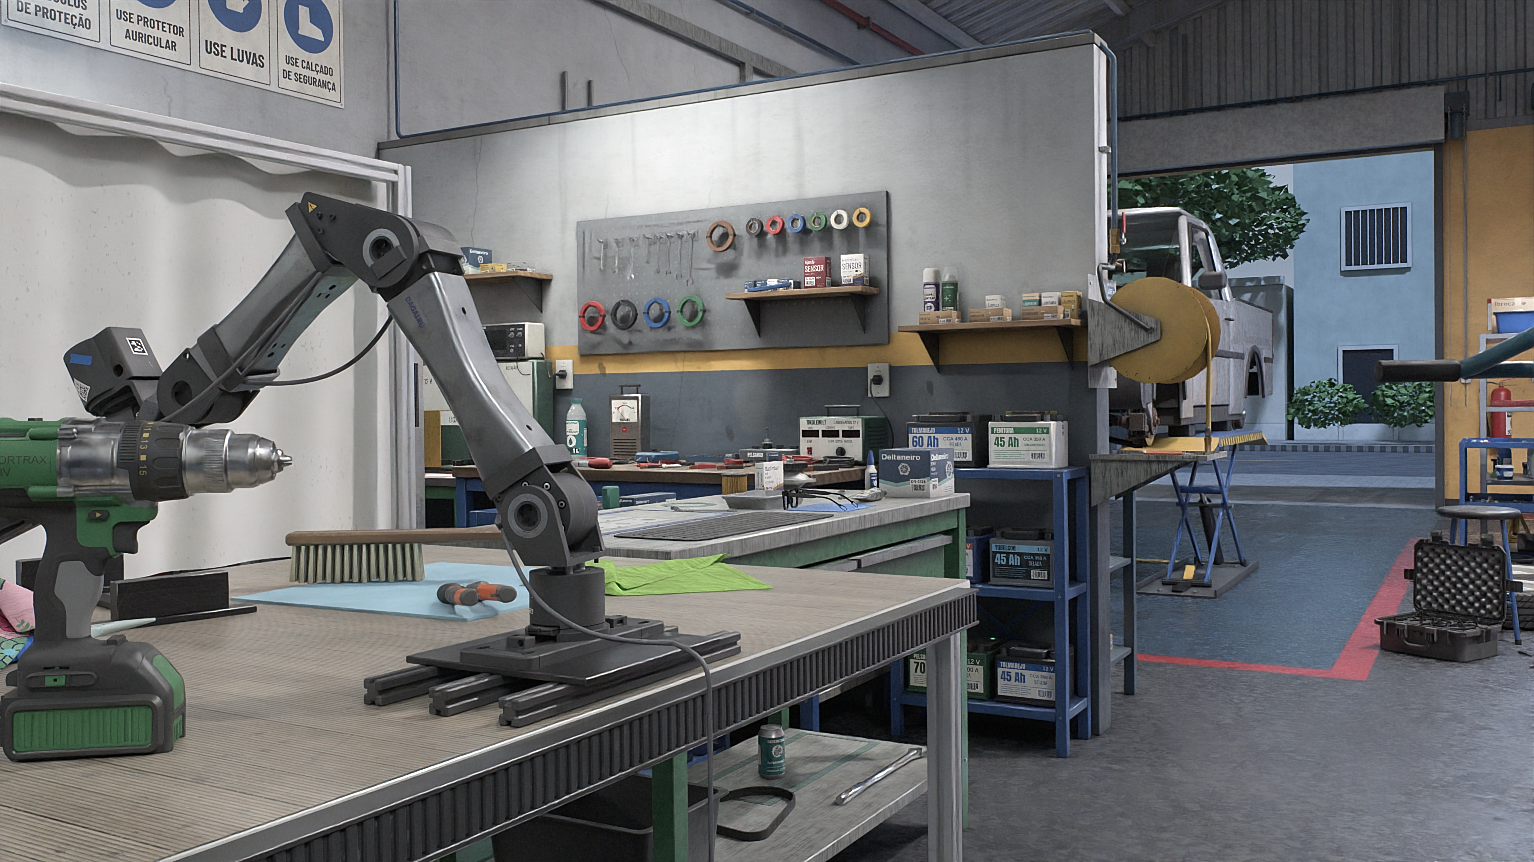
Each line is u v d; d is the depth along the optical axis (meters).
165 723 0.868
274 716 0.966
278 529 1.983
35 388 1.642
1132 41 13.642
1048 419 4.075
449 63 6.259
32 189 1.638
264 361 1.179
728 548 2.294
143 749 0.858
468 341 1.107
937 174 4.504
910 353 4.566
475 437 1.085
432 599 1.515
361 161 2.052
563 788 0.899
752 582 1.643
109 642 0.874
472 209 5.580
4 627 1.198
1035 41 4.389
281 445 1.988
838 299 4.688
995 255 4.403
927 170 4.522
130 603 1.359
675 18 7.901
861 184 4.650
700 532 2.381
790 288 4.659
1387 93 12.186
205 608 1.418
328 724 0.940
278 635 1.308
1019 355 4.366
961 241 4.463
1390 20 12.525
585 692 0.993
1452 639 5.371
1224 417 8.055
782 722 3.587
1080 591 4.139
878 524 2.852
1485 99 12.144
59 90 4.557
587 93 7.212
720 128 4.944
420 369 2.848
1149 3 12.730
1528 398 11.915
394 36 5.885
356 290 2.103
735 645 1.183
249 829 0.711
